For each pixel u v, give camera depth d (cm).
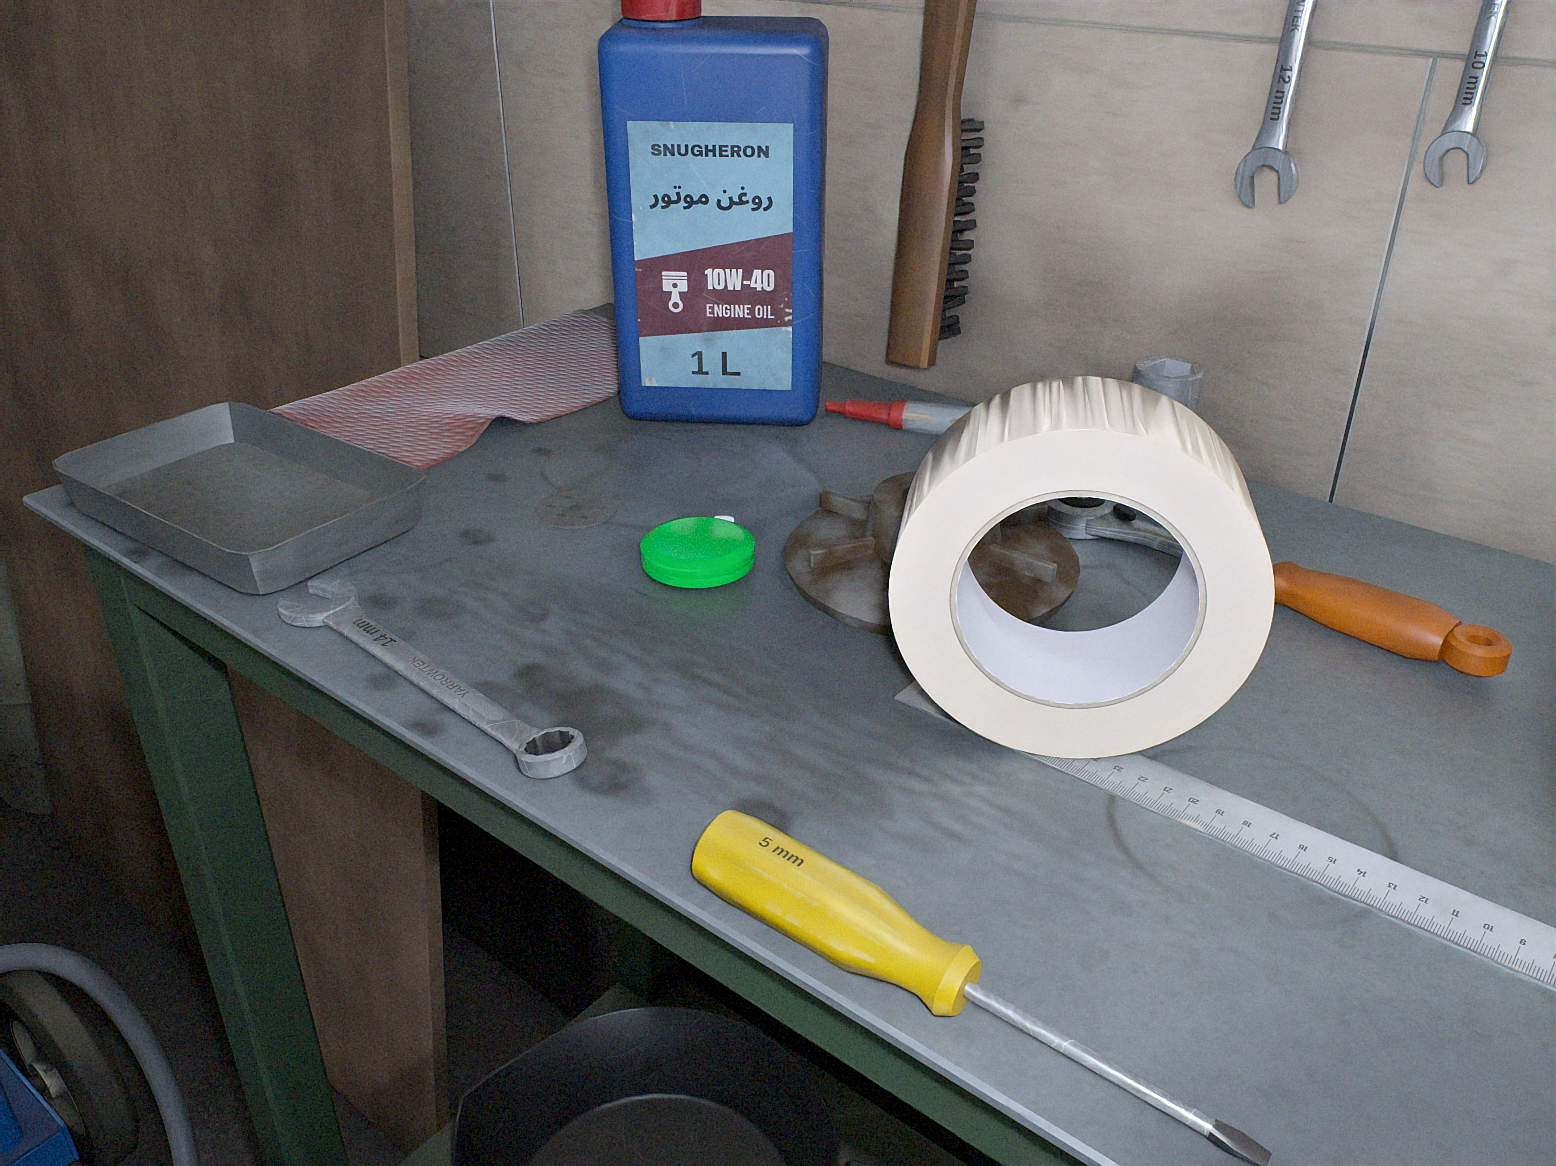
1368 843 40.9
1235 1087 32.9
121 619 64.5
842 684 48.6
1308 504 62.0
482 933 142.3
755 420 69.6
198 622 58.3
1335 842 40.8
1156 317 65.7
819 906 35.6
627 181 63.4
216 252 98.2
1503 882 39.4
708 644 51.1
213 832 70.9
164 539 56.0
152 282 105.8
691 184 63.2
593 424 70.5
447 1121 117.1
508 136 91.5
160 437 64.4
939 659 43.6
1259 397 63.9
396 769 51.0
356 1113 125.7
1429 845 40.8
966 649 43.2
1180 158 61.8
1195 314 64.3
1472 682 48.8
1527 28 51.2
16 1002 113.0
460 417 69.5
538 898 130.7
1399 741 45.6
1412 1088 32.8
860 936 35.1
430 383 75.6
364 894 112.3
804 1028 39.7
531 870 129.4
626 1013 101.7
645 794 43.0
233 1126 124.4
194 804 69.4
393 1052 117.3
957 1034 34.3
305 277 91.6
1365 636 50.5
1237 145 59.9
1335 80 56.3
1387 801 42.7
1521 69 51.8
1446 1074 33.2
